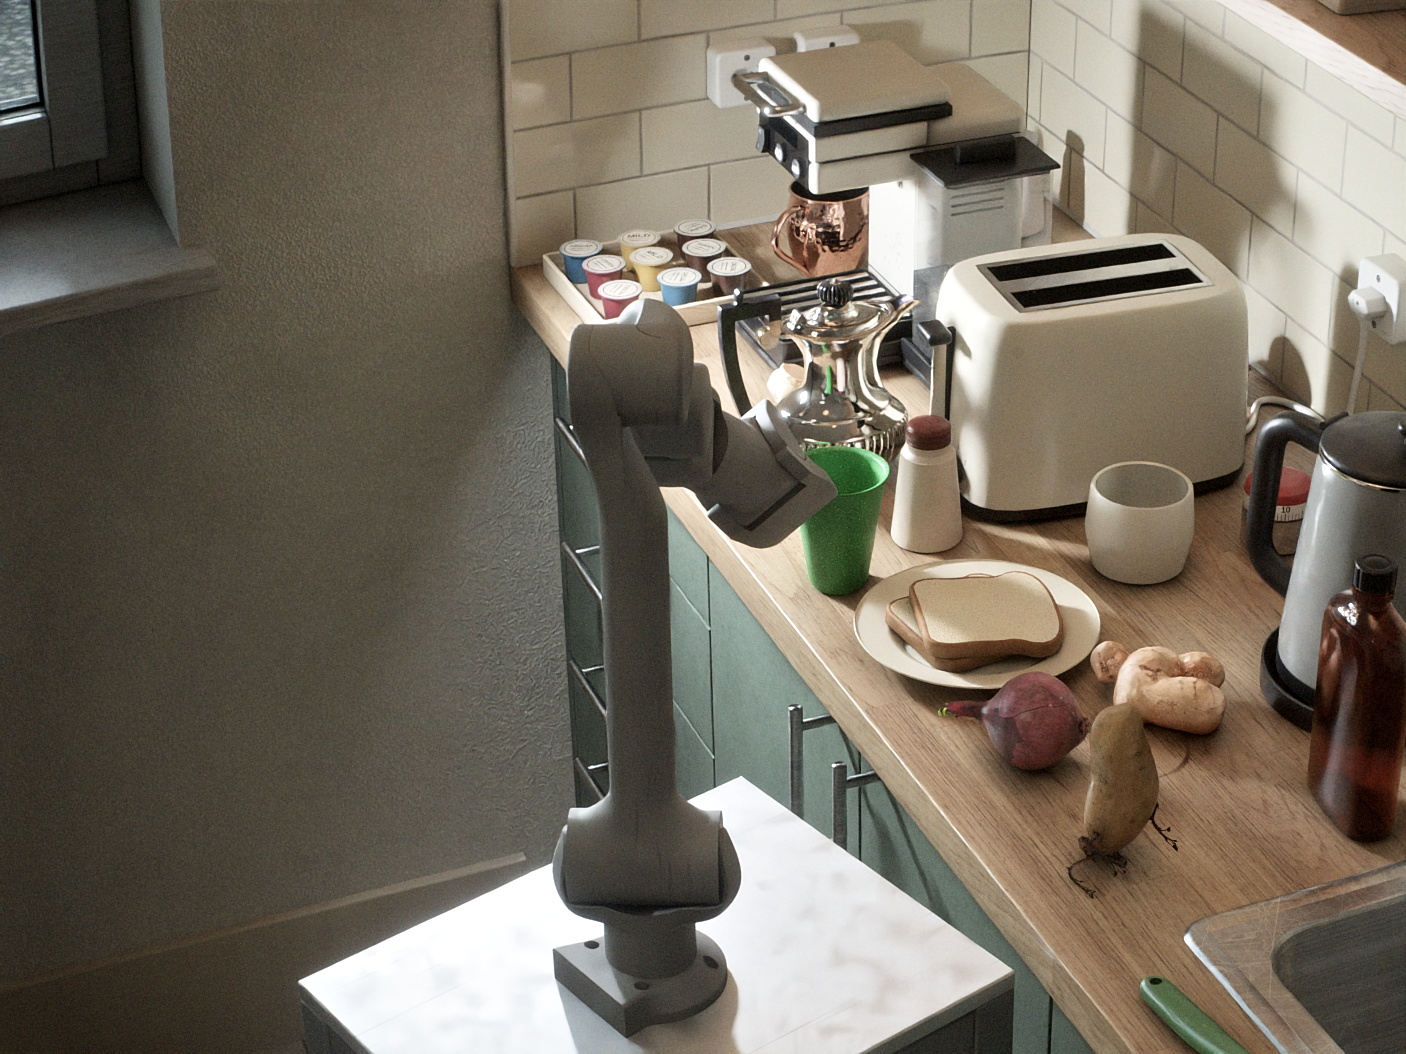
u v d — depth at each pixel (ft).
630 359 5.874
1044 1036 7.229
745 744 8.895
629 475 6.016
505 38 9.223
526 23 9.242
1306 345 8.941
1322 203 8.655
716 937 6.857
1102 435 8.257
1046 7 9.997
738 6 9.575
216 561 9.756
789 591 7.984
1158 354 8.193
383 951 6.748
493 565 10.307
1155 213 9.630
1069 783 7.274
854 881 7.065
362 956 6.728
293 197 9.199
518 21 9.224
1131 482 8.191
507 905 6.921
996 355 8.049
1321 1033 6.489
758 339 8.197
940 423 8.061
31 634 9.541
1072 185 10.138
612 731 6.323
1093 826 6.920
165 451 9.446
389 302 9.571
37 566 9.423
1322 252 8.723
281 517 9.793
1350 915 6.873
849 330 8.235
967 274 8.259
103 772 9.956
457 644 10.405
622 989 6.535
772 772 8.715
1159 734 7.473
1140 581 8.062
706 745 9.295
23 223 9.259
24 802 9.856
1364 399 8.706
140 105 9.377
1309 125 8.614
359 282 9.478
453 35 9.171
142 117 9.380
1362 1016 7.047
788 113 8.554
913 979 6.761
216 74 8.839
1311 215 8.729
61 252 9.059
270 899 10.577
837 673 7.649
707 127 9.765
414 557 10.133
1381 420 7.377
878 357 9.085
